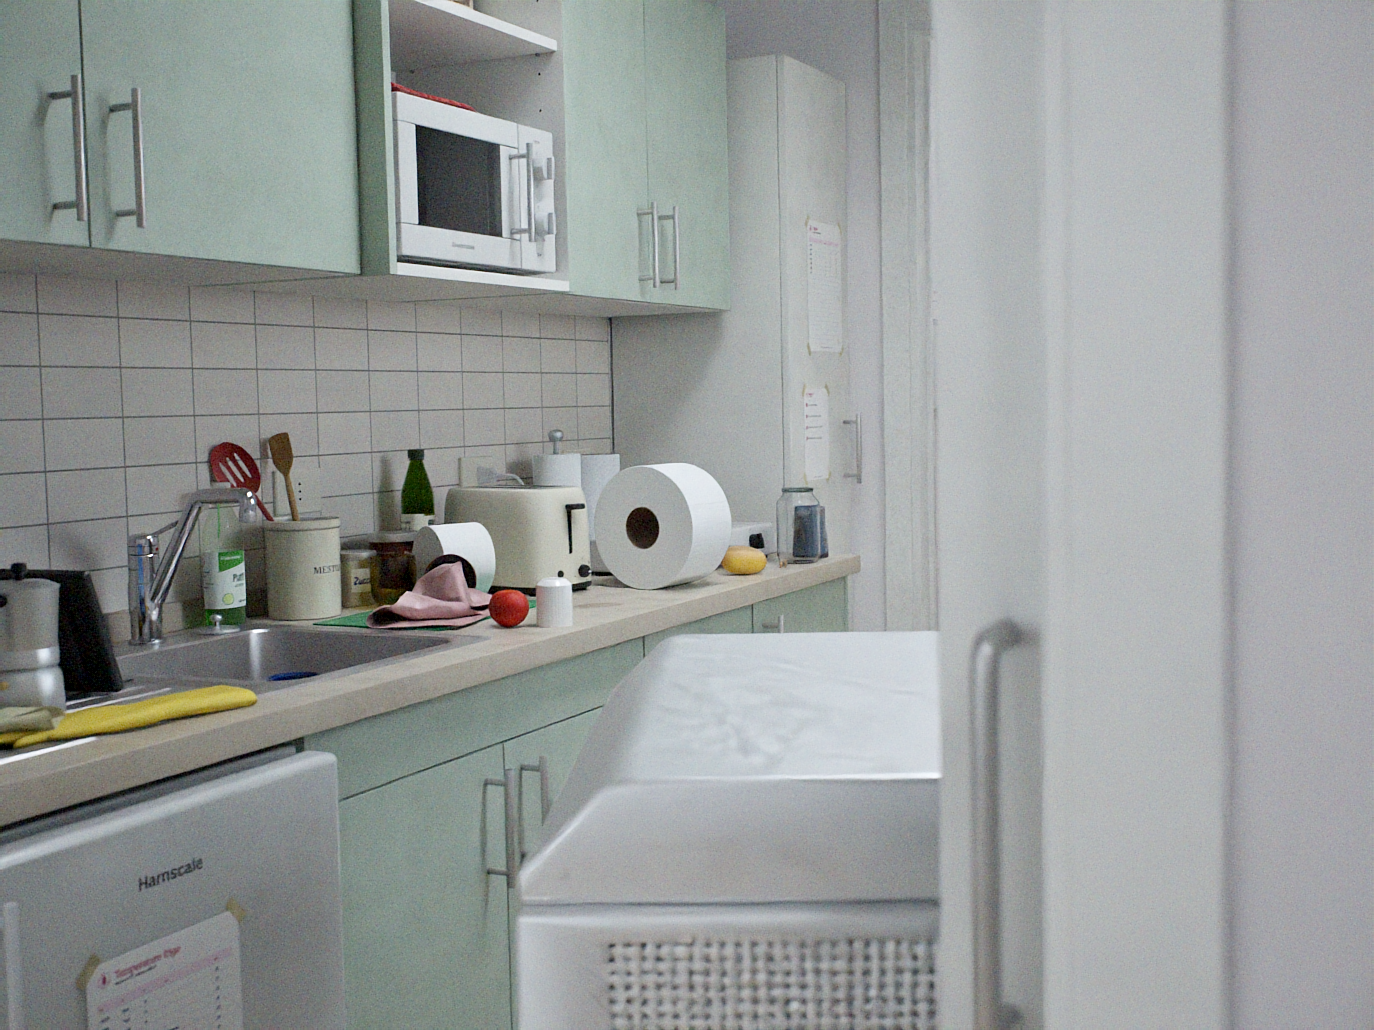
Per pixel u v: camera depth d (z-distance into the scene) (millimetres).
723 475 3674
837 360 3846
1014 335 805
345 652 2450
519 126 2728
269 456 2726
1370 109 671
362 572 2780
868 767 1172
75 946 1536
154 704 1800
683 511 2880
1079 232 716
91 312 2376
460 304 3155
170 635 2440
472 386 3265
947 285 818
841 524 3881
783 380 3594
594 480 3447
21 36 1855
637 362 3752
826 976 1138
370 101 2392
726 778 1150
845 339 3891
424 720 2133
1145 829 722
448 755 2183
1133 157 703
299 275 2397
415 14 2554
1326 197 681
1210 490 699
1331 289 683
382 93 2382
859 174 3875
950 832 838
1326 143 680
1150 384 707
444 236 2537
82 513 2365
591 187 3029
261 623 2556
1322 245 683
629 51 3156
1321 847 700
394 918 2080
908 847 1144
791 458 3600
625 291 3152
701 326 3672
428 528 2801
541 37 2793
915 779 1143
